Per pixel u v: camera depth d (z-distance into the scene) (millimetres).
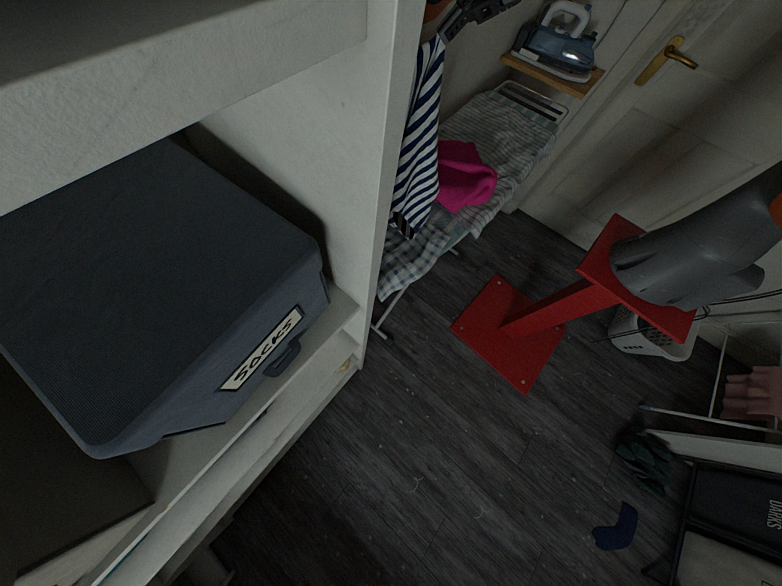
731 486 1055
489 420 1295
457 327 1479
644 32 959
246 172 302
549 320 1155
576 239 1772
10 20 51
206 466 285
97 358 175
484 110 977
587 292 927
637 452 1204
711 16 901
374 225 184
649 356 1499
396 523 1098
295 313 280
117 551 251
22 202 53
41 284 194
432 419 1279
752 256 576
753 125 995
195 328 188
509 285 1622
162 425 181
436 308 1535
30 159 50
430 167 559
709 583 937
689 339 1321
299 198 245
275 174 244
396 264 659
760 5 834
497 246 1763
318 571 1019
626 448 1226
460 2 354
